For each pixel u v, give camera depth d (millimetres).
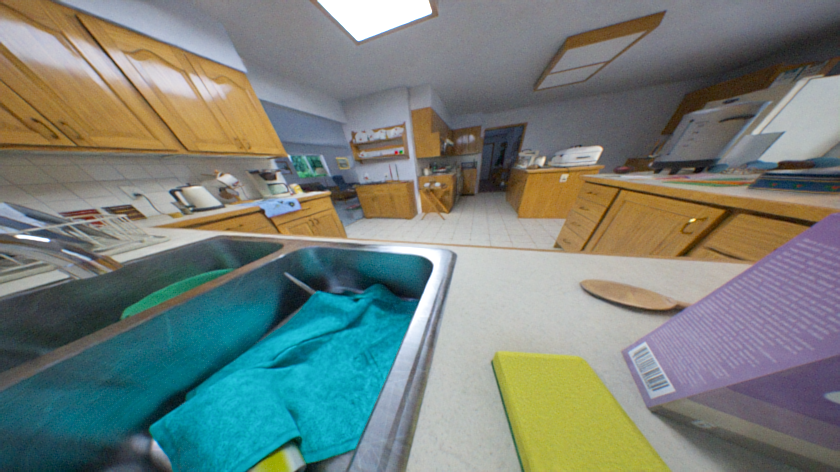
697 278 228
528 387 114
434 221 3003
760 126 1997
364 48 1591
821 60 2086
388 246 396
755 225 513
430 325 190
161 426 191
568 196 2395
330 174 7078
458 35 1532
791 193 523
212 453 172
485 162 8628
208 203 1218
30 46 722
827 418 72
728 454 98
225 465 165
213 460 168
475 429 116
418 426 119
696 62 2448
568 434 93
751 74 2412
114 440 207
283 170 5345
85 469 174
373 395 258
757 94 2026
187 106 1117
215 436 182
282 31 1330
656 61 2318
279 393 252
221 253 584
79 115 822
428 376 147
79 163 976
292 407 238
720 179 783
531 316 194
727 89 2630
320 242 457
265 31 1316
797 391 71
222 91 1258
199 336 286
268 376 258
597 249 1147
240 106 1359
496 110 3939
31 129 739
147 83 980
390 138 2643
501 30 1518
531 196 2529
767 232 491
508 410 114
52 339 356
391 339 331
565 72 2230
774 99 1903
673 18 1556
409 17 1212
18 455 158
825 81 1728
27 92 724
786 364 69
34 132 743
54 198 927
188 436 186
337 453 207
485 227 2526
